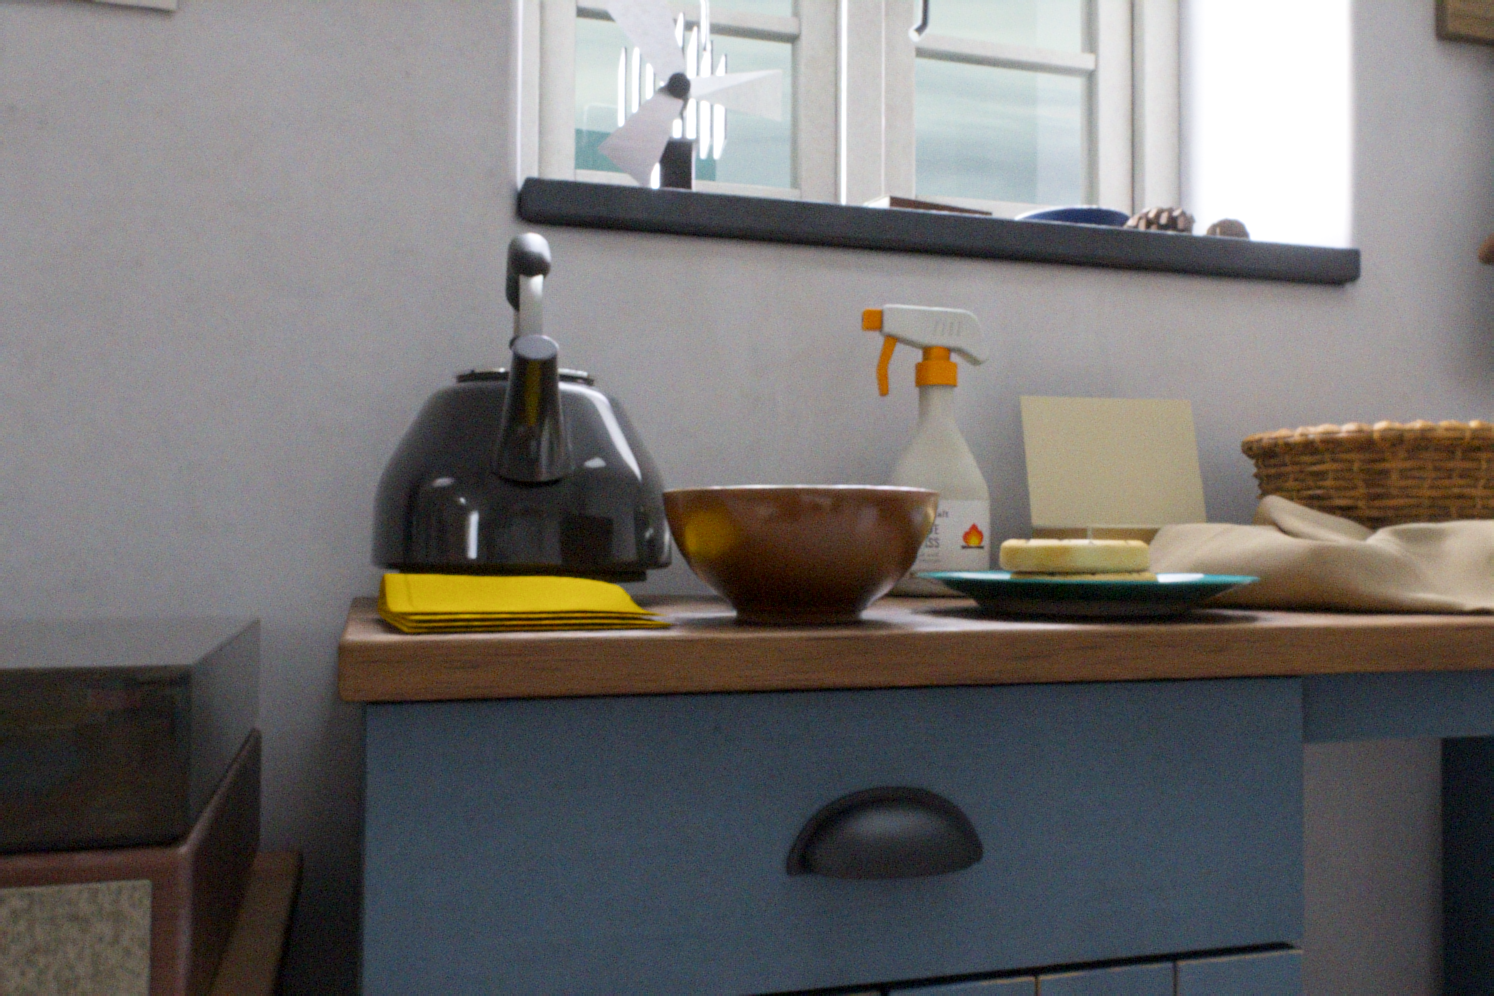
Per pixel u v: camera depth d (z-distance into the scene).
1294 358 1.183
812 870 0.607
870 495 0.620
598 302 0.997
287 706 0.924
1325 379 1.193
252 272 0.925
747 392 1.030
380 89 0.954
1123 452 1.042
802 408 1.043
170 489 0.905
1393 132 1.223
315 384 0.935
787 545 0.620
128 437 0.898
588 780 0.589
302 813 0.925
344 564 0.938
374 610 0.742
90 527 0.890
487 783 0.576
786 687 0.598
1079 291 1.120
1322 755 1.180
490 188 0.976
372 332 0.948
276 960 0.670
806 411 1.044
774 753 0.615
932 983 0.640
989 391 1.092
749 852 0.610
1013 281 1.102
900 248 1.076
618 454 0.800
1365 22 1.217
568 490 0.766
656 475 0.833
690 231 1.021
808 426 1.044
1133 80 1.478
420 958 0.565
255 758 0.803
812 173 1.360
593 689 0.571
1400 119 1.226
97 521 0.891
